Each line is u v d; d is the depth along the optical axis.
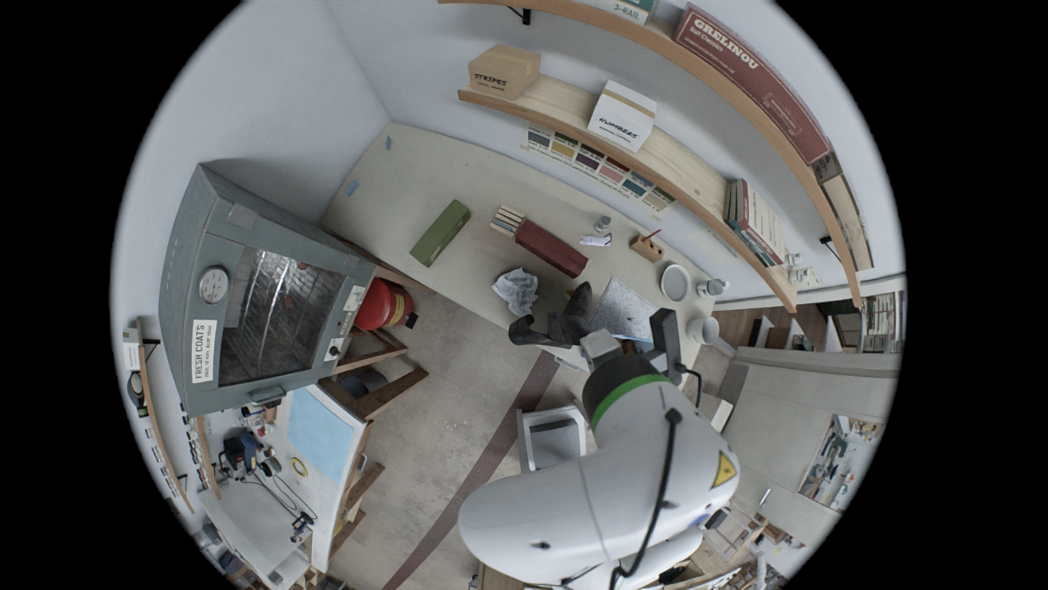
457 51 0.435
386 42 0.415
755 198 0.347
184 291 0.154
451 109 0.719
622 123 0.358
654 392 0.183
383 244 0.852
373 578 1.298
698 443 0.117
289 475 0.644
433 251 0.785
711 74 0.145
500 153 0.893
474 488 1.476
